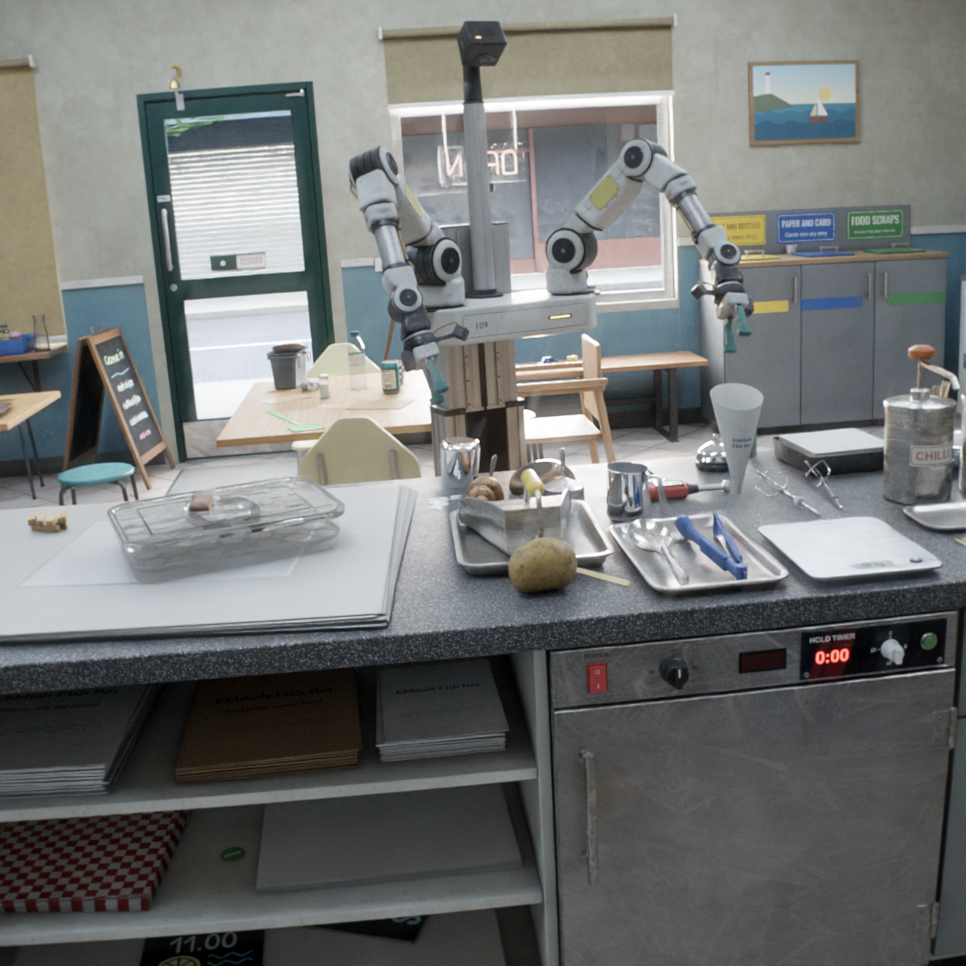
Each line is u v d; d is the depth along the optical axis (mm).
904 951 1646
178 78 5988
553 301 2540
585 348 4153
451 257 2463
